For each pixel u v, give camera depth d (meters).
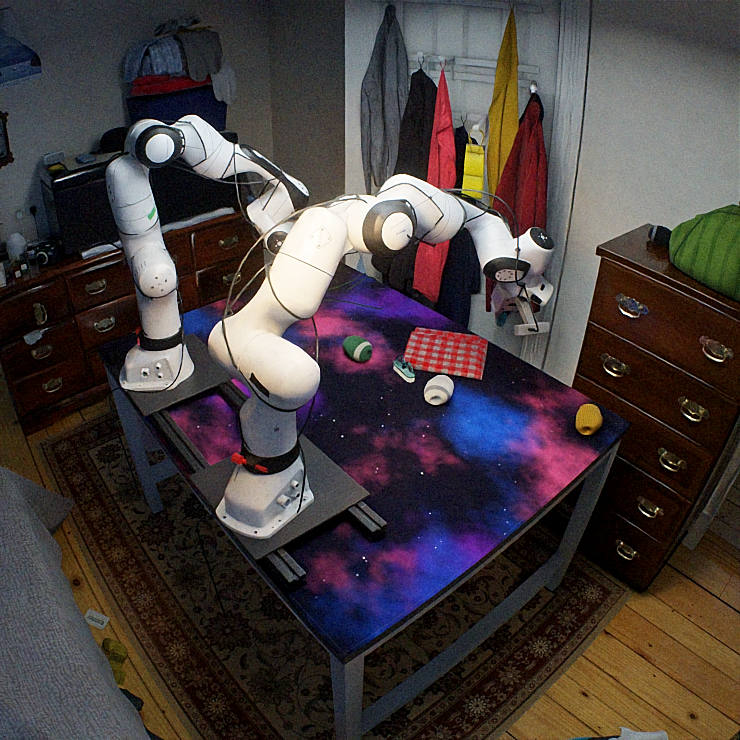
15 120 2.342
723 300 1.283
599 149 1.814
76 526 2.138
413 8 1.840
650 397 1.553
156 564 2.015
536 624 1.796
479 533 1.187
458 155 2.045
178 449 1.348
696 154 1.522
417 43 1.916
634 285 1.477
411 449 1.414
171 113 2.506
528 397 1.585
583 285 2.101
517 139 1.697
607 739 0.956
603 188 1.868
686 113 1.488
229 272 3.037
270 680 1.637
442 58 1.680
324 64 2.776
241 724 1.492
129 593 1.890
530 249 1.261
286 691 1.605
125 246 1.383
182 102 2.512
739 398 1.302
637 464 1.665
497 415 1.521
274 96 3.234
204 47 2.444
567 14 1.644
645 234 1.647
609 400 1.685
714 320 1.302
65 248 2.430
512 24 1.570
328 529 1.203
